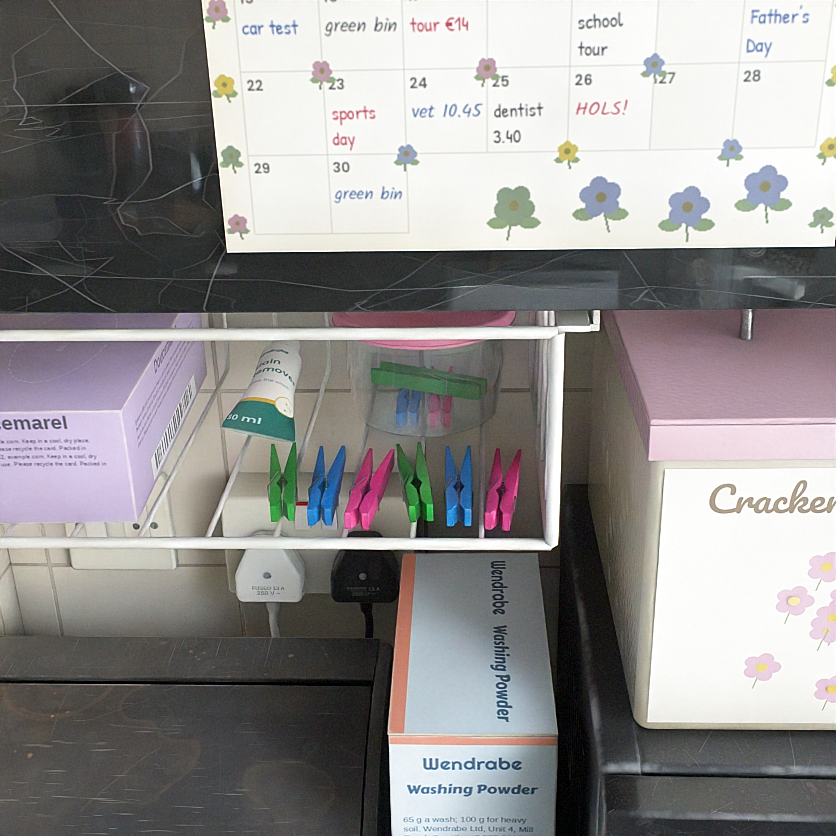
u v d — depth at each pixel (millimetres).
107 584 957
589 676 652
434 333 529
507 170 485
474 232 497
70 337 539
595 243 496
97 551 931
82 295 527
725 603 571
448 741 644
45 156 501
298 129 482
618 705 626
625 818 559
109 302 528
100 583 957
